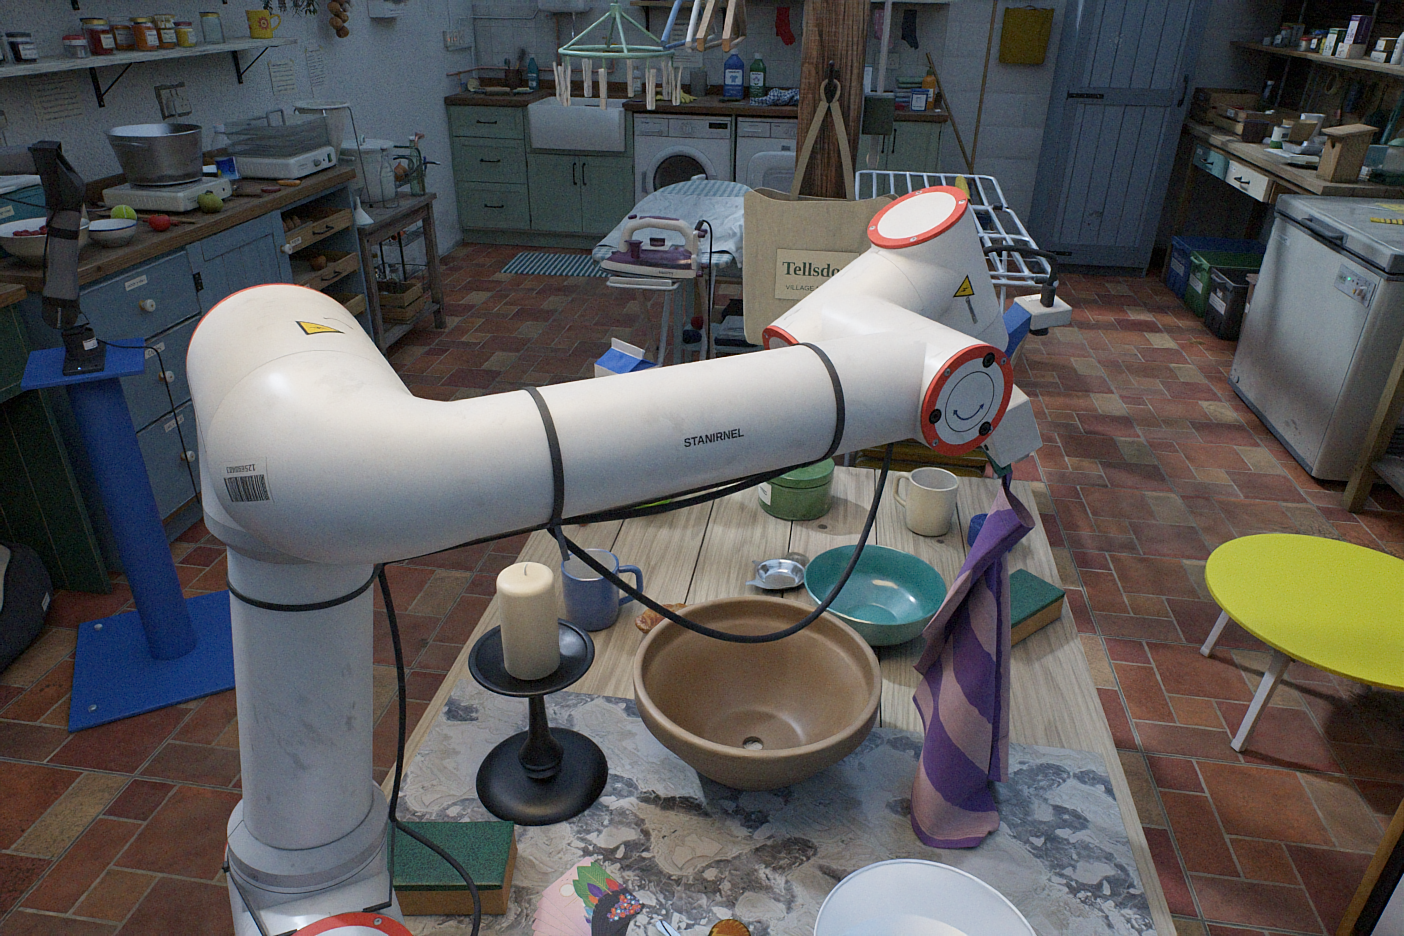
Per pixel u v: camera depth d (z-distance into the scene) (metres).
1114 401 4.055
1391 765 2.183
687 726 1.138
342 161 4.177
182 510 2.918
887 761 1.130
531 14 6.034
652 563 1.505
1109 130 5.405
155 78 3.376
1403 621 2.087
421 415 0.482
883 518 1.642
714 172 5.738
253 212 3.101
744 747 1.135
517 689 0.966
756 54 5.790
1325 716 2.326
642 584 1.363
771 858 1.003
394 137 5.185
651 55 1.781
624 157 5.788
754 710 1.191
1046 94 5.820
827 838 1.028
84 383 2.066
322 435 0.463
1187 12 5.093
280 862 0.681
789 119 5.561
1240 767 2.170
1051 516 3.174
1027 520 0.898
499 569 2.840
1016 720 1.199
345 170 3.655
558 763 1.077
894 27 5.761
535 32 6.080
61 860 1.891
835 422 0.589
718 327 4.172
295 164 3.422
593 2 5.959
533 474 0.496
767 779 0.998
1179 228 5.517
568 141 5.748
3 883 1.842
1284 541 2.379
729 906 0.951
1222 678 2.447
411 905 0.927
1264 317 3.866
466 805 1.060
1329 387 3.319
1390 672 1.931
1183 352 4.611
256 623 0.610
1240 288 4.624
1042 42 5.611
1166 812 2.050
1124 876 0.990
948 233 0.709
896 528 1.613
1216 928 1.799
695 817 1.051
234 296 0.601
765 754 0.962
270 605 0.601
